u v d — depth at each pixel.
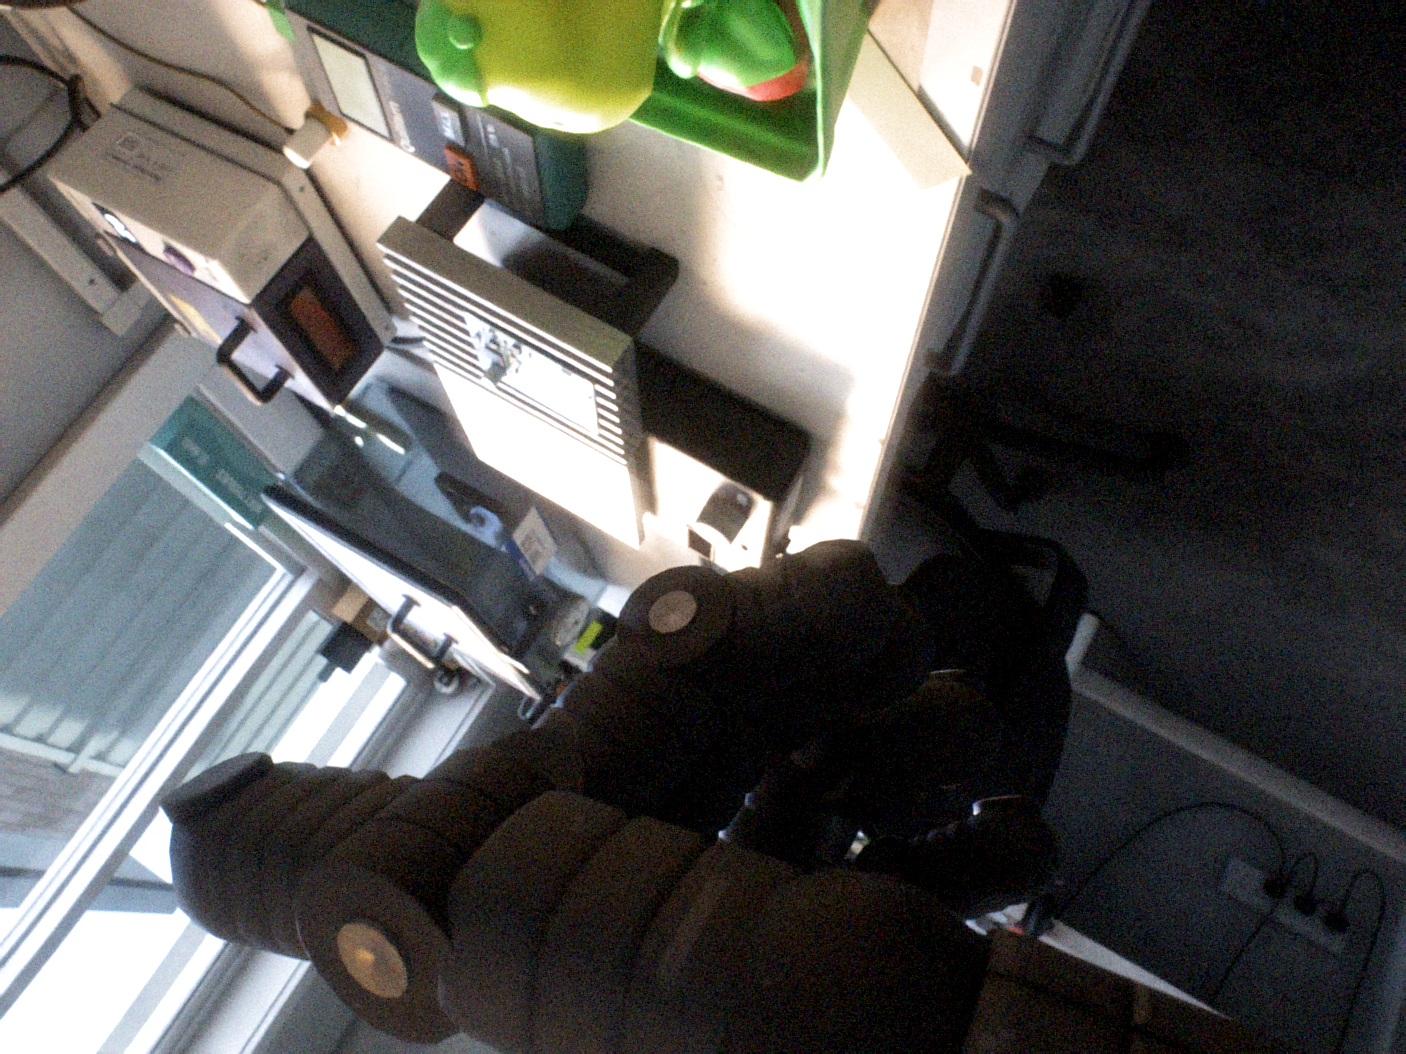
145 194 0.570
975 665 1.272
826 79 0.251
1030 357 1.490
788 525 0.605
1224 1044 0.060
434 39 0.215
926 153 0.319
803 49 0.251
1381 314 1.220
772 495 0.511
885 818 1.172
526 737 0.107
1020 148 0.594
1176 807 2.459
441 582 0.787
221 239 0.553
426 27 0.214
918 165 0.326
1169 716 2.530
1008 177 0.609
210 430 1.012
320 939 0.078
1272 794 2.457
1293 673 2.054
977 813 0.133
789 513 0.574
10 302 0.747
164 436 0.972
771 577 0.111
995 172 0.548
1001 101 0.314
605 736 0.105
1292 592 1.816
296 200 0.583
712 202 0.404
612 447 0.511
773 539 0.570
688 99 0.298
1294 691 2.114
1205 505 1.740
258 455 1.089
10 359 0.770
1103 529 1.983
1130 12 0.498
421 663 1.961
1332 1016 2.274
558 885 0.071
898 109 0.310
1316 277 1.226
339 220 0.626
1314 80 1.028
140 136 0.588
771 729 0.128
